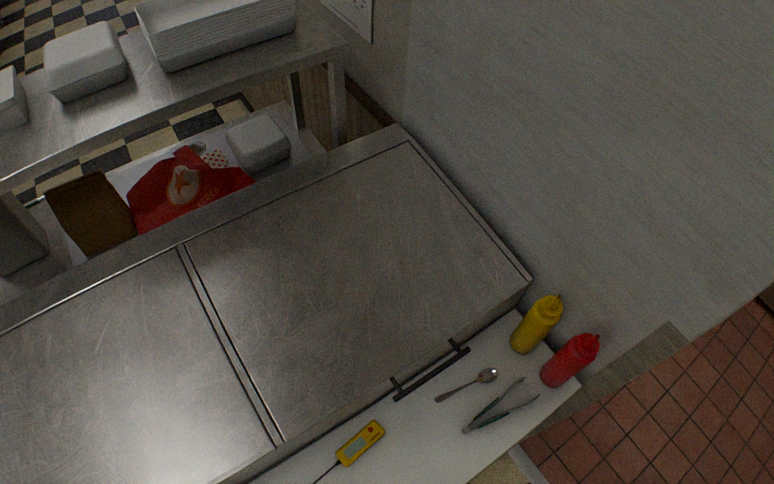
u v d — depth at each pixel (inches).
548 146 29.46
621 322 30.71
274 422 28.98
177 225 35.89
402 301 34.50
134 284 32.67
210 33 30.51
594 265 30.72
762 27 14.67
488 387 36.27
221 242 35.38
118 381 28.86
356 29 43.80
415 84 39.92
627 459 64.55
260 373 30.50
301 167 40.31
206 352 30.78
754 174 18.02
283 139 47.87
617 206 26.57
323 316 33.19
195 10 32.58
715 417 68.34
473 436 33.88
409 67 39.42
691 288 24.08
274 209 37.51
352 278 35.04
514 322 39.87
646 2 18.89
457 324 34.00
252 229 36.30
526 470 63.53
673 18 18.13
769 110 16.09
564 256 33.18
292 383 30.41
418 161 41.90
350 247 36.43
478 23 29.48
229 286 33.55
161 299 32.35
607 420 68.33
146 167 48.63
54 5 143.48
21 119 27.46
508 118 31.59
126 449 26.66
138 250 34.26
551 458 64.72
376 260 36.08
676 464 63.80
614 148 24.82
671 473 62.97
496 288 35.93
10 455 24.82
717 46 16.94
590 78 23.99
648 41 19.85
